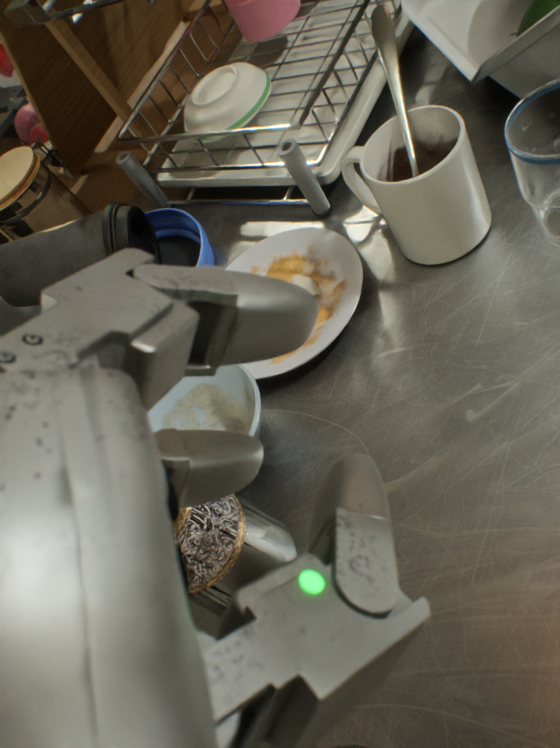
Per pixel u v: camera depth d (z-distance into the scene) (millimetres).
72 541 90
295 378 543
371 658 121
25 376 109
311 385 531
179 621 94
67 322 129
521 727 347
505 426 436
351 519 150
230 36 1008
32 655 81
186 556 352
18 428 100
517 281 490
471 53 632
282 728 123
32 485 93
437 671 379
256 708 129
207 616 467
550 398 431
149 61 1042
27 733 78
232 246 673
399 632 128
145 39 1006
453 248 514
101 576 89
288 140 578
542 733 342
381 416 485
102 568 90
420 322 512
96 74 798
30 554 87
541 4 529
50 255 639
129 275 156
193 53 1039
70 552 89
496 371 459
